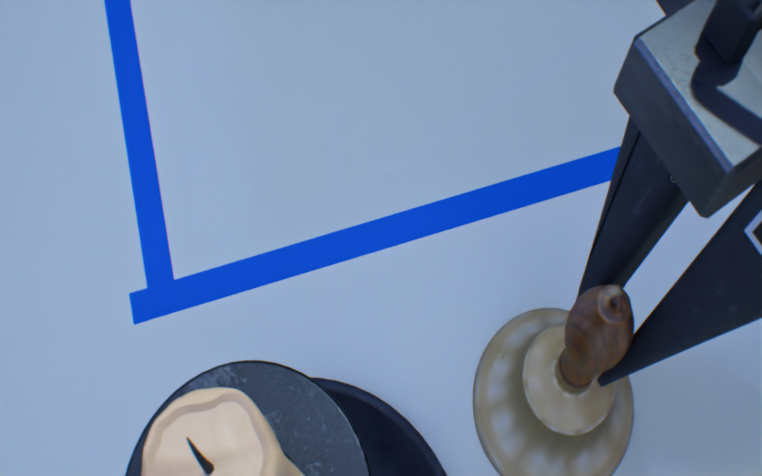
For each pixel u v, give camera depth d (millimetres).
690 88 281
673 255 562
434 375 544
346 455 299
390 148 578
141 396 540
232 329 550
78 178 572
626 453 534
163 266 558
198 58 592
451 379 544
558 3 603
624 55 594
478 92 587
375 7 601
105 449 533
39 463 531
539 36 597
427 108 584
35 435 534
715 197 283
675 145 289
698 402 541
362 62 592
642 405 541
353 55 593
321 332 550
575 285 558
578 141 580
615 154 578
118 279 557
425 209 568
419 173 574
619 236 415
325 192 571
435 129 581
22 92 585
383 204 569
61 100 584
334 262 560
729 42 280
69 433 535
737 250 370
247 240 563
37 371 543
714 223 567
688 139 283
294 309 553
